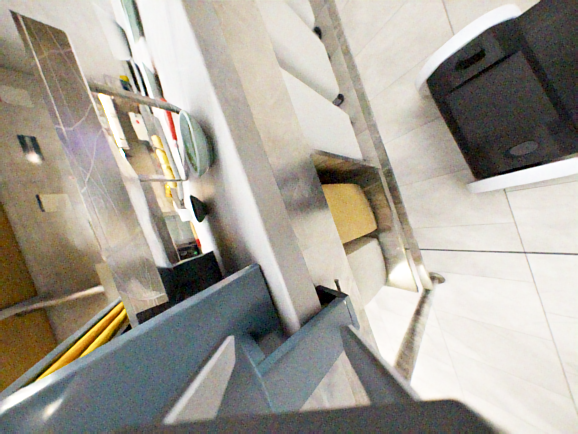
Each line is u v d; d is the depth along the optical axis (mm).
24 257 1592
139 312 126
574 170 319
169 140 517
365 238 652
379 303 972
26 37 113
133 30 295
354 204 538
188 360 115
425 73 447
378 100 675
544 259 470
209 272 442
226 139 140
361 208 561
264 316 157
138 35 307
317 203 254
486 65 350
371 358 61
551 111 318
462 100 400
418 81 477
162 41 214
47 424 77
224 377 74
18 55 1681
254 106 211
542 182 437
